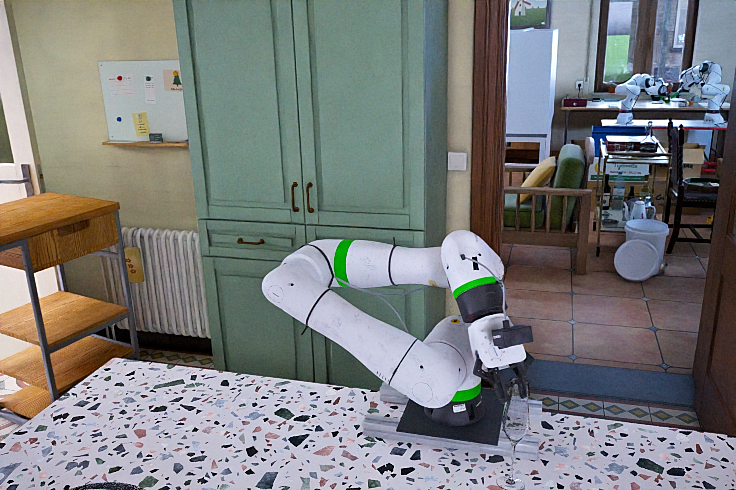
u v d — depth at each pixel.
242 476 1.582
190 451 1.681
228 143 2.726
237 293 2.942
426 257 1.607
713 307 2.818
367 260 1.657
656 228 4.716
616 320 3.967
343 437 1.718
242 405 1.879
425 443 1.676
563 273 4.720
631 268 4.535
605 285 4.486
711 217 5.501
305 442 1.703
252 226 2.813
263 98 2.623
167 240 3.466
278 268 1.597
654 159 4.731
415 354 1.490
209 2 2.561
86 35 3.346
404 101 2.482
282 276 1.575
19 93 3.105
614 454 1.618
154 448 1.698
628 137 5.281
